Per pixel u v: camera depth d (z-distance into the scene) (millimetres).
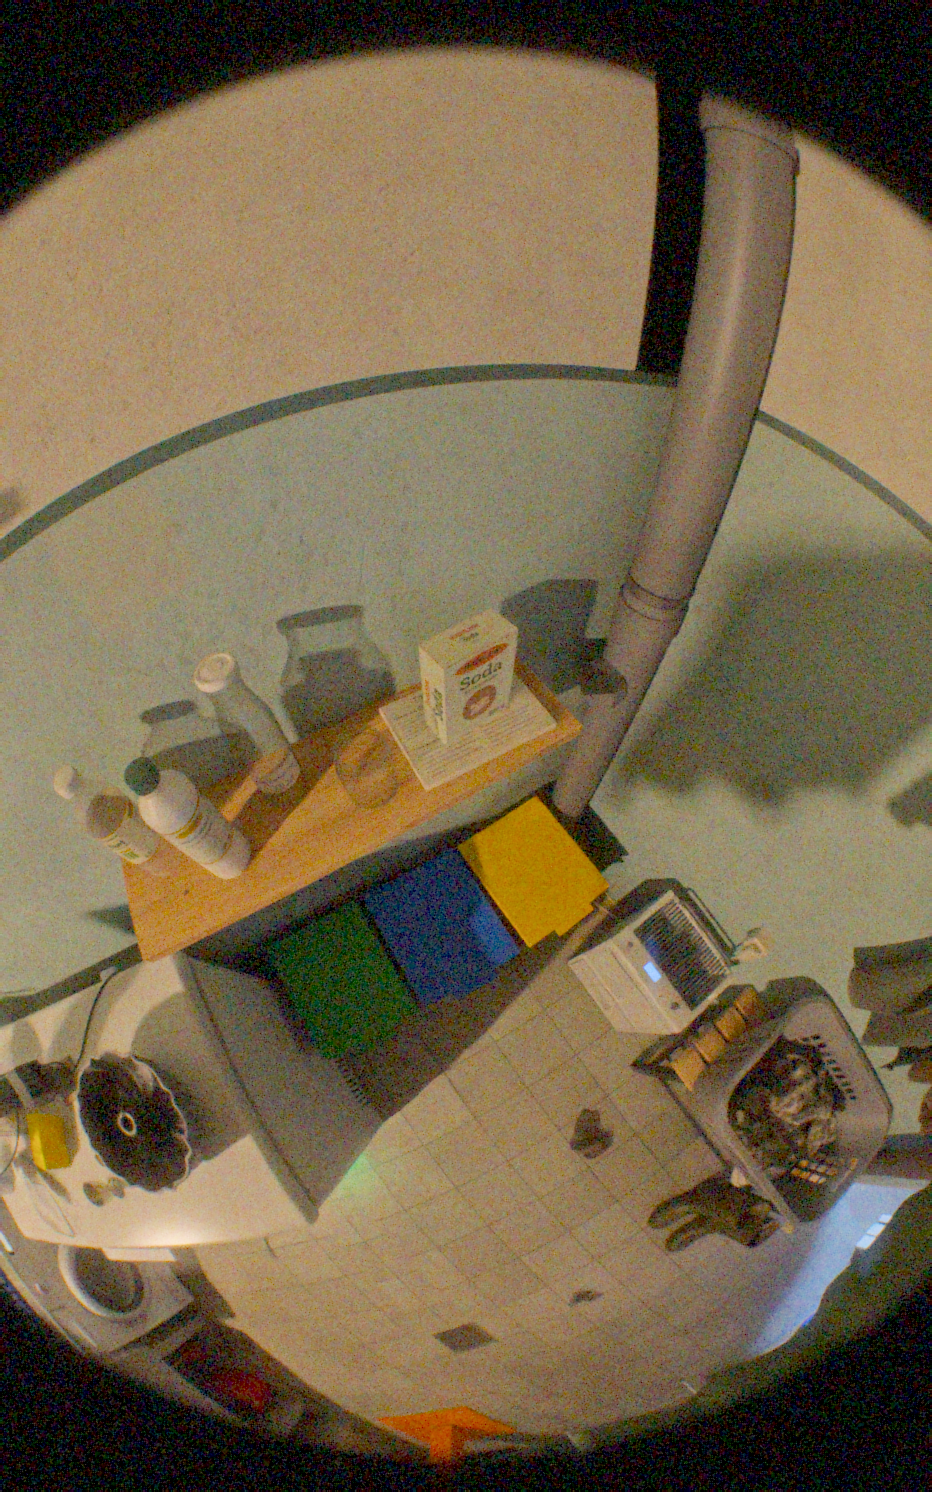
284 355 246
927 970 372
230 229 121
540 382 379
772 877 787
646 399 453
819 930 690
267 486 337
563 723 642
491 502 492
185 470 278
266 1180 435
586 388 407
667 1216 811
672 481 487
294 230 147
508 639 517
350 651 559
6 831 377
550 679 907
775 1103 612
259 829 547
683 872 1086
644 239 230
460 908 1119
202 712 486
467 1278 744
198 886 500
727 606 645
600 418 454
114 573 302
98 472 227
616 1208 894
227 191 83
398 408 341
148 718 439
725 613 656
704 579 661
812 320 227
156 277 125
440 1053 1254
